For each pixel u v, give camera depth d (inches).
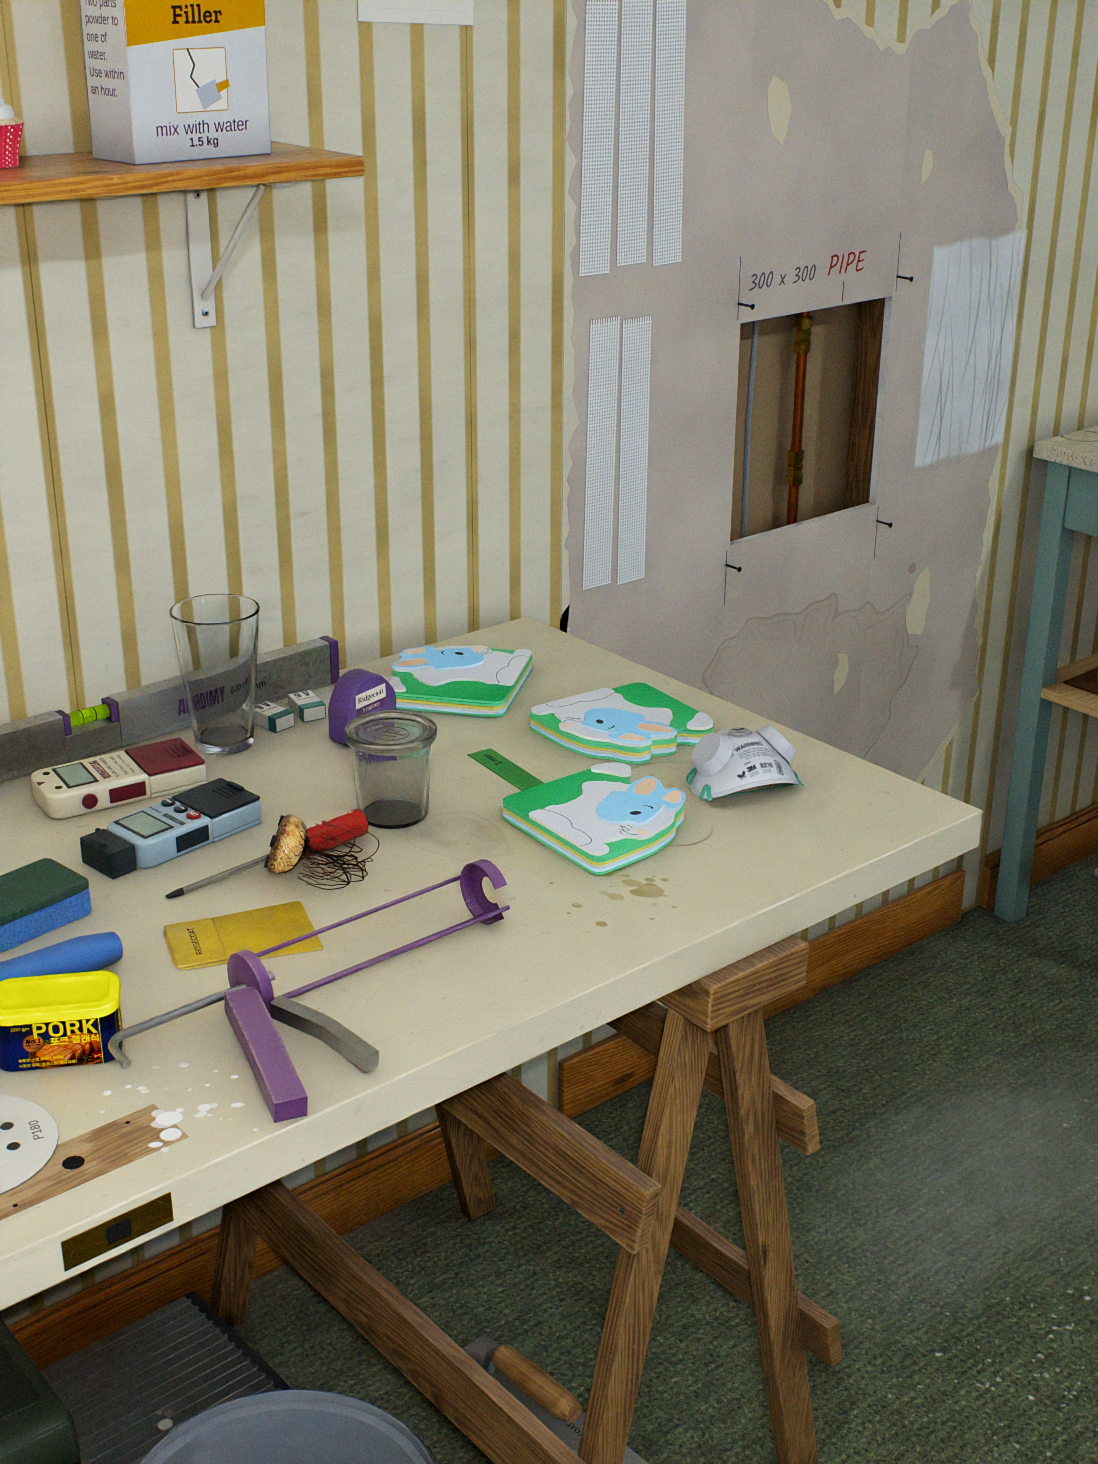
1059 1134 101.89
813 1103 67.38
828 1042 110.11
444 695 76.32
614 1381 65.78
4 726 69.90
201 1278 88.20
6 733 69.40
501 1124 68.28
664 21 82.97
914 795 69.55
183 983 56.99
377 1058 52.48
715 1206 96.02
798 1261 92.12
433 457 82.30
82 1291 84.17
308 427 77.43
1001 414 109.20
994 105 99.87
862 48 91.85
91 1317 84.45
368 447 79.79
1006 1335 87.38
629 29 81.86
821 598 103.67
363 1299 75.94
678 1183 64.41
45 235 67.25
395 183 76.40
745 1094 66.97
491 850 65.24
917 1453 80.62
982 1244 93.38
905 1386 84.31
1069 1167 99.20
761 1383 84.42
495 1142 68.62
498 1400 69.62
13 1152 49.07
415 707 76.55
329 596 80.97
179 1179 48.26
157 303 71.05
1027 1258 92.43
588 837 64.29
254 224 72.71
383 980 57.22
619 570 92.35
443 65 76.10
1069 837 129.54
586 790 67.76
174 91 63.42
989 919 123.79
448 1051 53.66
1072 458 109.01
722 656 99.65
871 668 108.87
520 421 84.97
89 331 69.58
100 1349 82.69
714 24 85.01
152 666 76.14
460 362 81.60
